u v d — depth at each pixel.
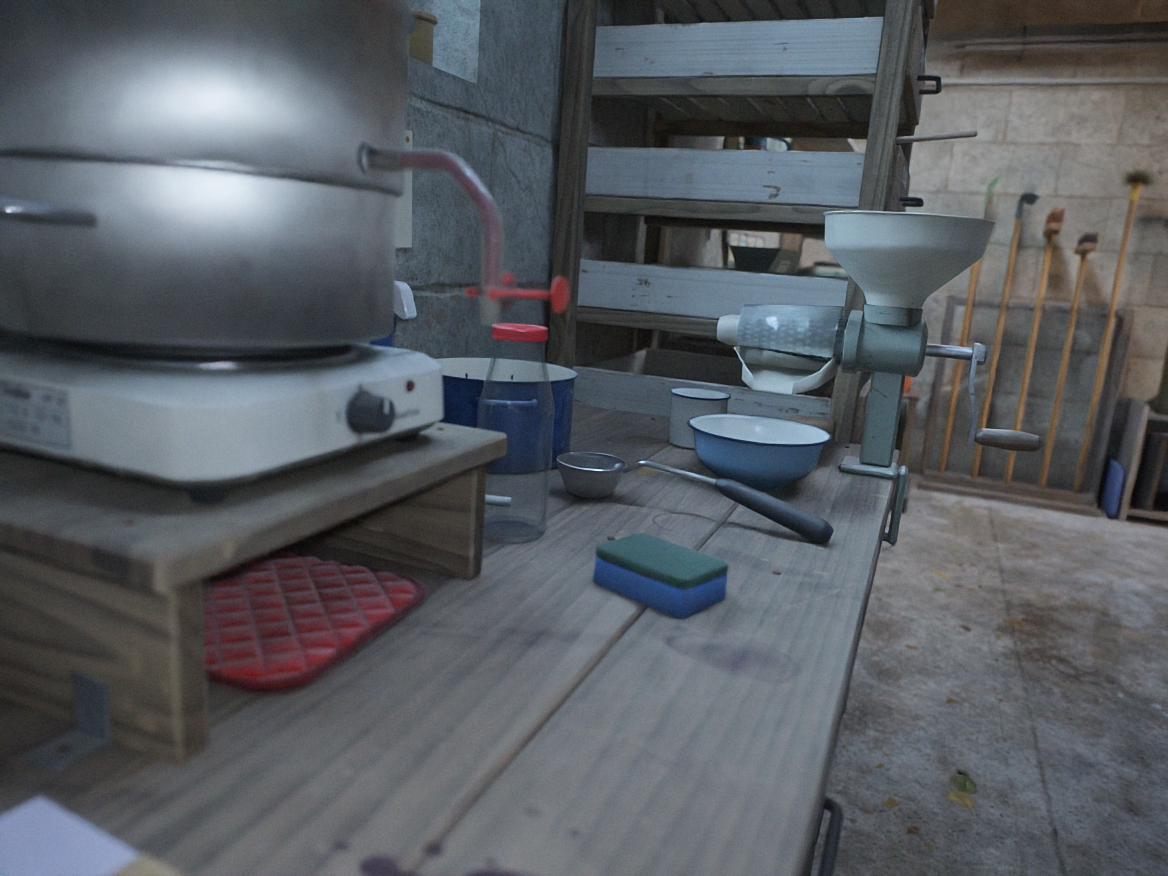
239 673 0.501
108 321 0.449
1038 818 1.730
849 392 1.371
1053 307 4.098
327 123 0.471
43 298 0.453
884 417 1.131
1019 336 4.357
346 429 0.526
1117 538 3.724
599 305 1.559
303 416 0.488
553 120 1.498
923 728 2.043
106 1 0.411
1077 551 3.500
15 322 0.466
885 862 1.568
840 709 0.536
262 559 0.672
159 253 0.445
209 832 0.383
